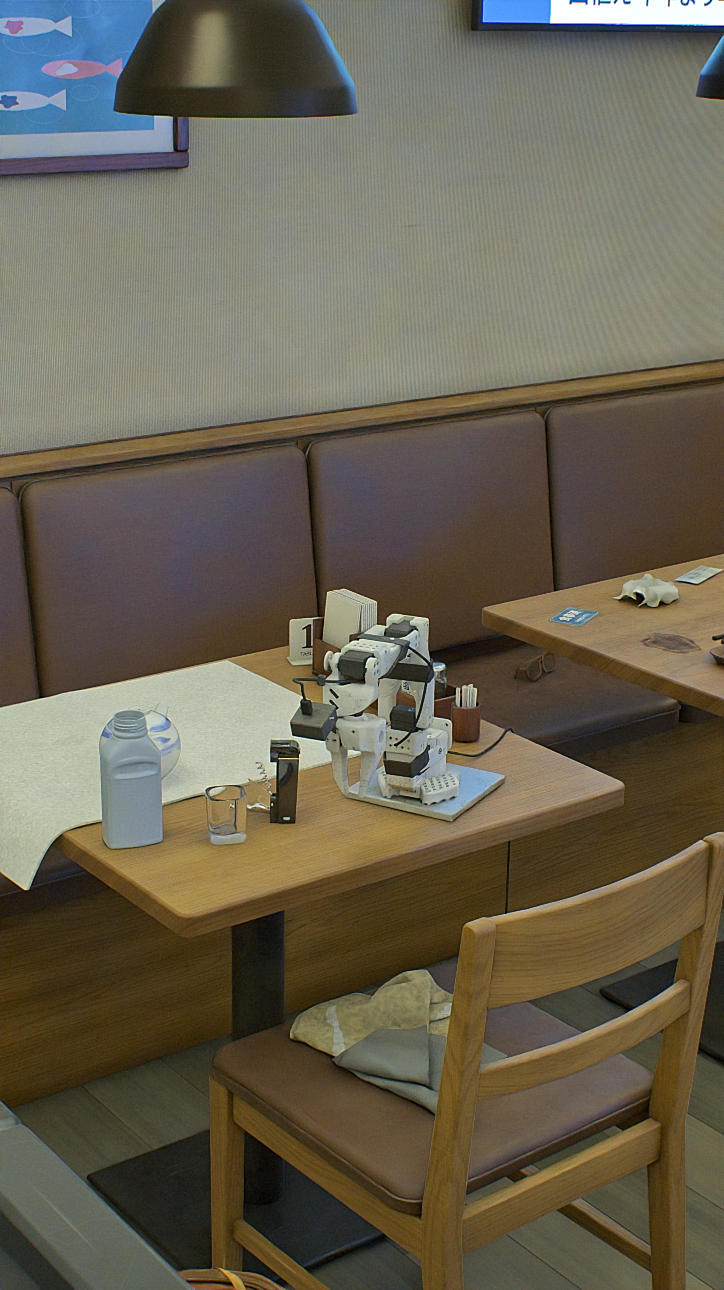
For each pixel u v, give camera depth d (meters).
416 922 3.617
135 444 3.520
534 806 2.553
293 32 2.369
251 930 2.757
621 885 2.152
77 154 3.338
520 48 3.867
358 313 3.797
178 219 3.504
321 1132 2.328
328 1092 2.399
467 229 3.905
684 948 2.329
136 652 3.493
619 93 4.052
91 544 3.415
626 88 4.060
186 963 3.314
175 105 2.344
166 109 2.351
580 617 3.333
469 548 3.917
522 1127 2.334
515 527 3.988
